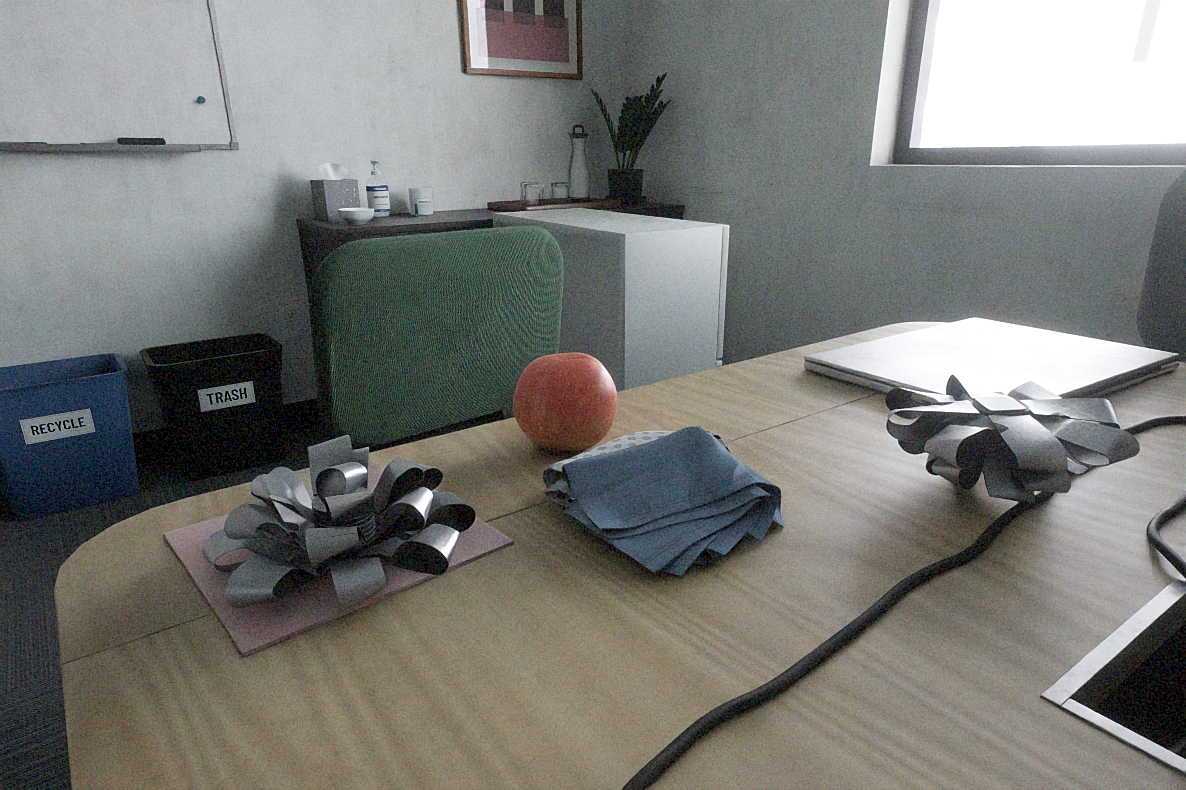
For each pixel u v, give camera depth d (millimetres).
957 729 311
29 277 2142
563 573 422
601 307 2032
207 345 2402
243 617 383
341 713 321
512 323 1192
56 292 2186
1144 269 1817
